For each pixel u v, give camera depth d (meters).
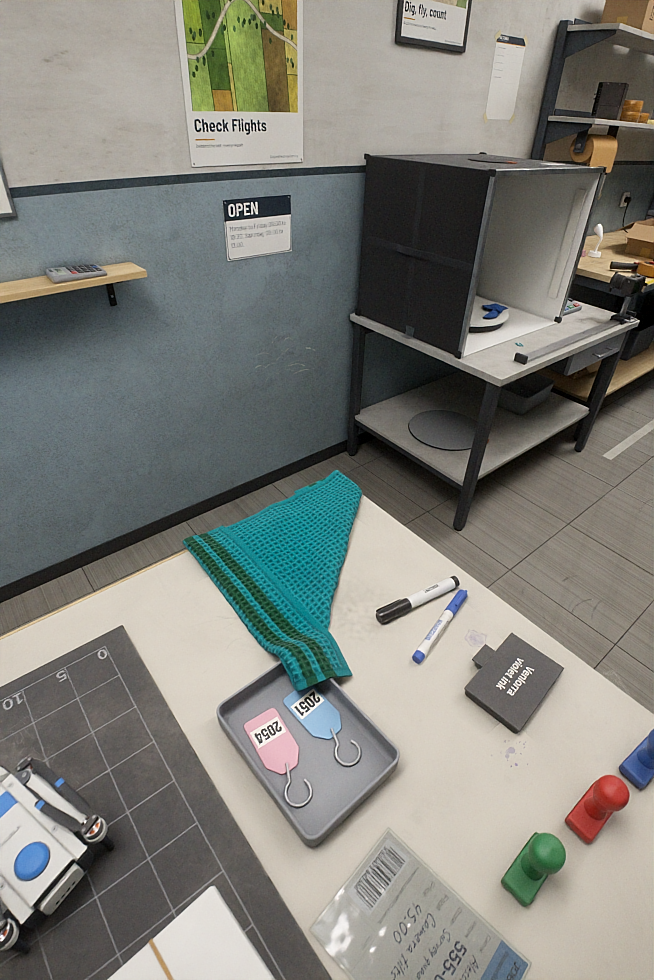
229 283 1.735
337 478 0.890
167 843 0.448
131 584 0.699
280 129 1.567
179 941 0.382
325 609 0.658
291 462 2.408
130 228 1.444
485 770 0.512
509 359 1.814
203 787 0.488
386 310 2.011
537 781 0.503
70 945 0.385
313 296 1.994
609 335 2.085
